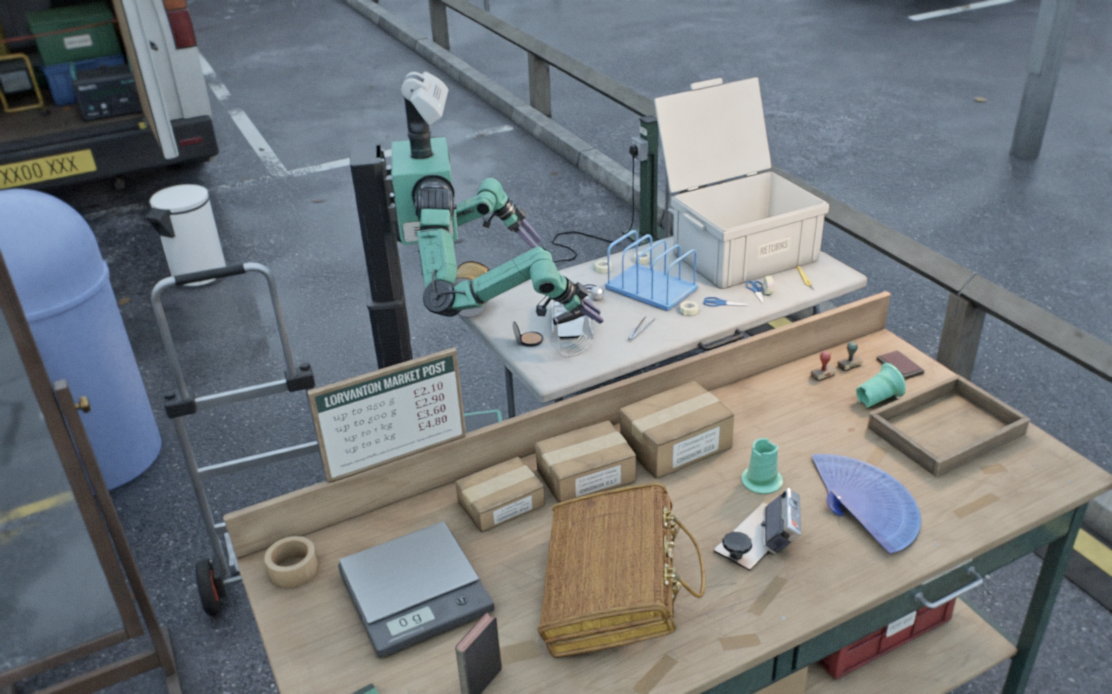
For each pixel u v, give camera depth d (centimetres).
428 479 220.8
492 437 224.0
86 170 513.5
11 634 242.9
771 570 199.2
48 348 321.0
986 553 211.8
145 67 448.9
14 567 236.8
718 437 227.8
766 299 309.3
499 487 213.7
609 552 187.5
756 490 218.8
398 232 301.9
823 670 249.1
